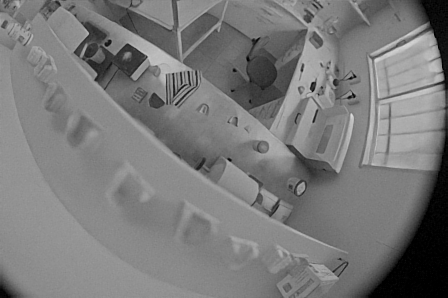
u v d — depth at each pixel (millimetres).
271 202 576
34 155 175
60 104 177
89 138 157
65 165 176
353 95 534
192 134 700
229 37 1804
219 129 704
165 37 1798
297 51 1062
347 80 687
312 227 387
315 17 958
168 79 743
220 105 723
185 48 1765
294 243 147
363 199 212
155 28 1830
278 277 126
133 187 161
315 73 823
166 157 182
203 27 1831
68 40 390
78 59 556
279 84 1592
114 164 179
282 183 649
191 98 729
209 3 1019
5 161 95
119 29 813
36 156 175
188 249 155
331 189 444
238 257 138
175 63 762
